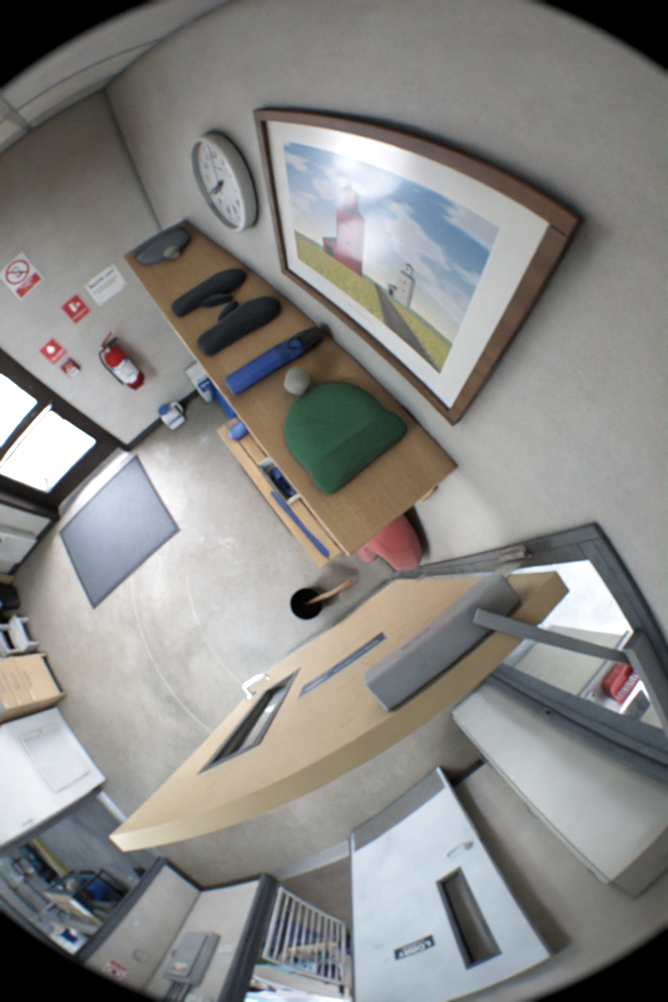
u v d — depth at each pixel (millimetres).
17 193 468
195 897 1342
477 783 1796
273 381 720
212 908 1173
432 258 334
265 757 493
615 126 61
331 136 255
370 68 131
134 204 1046
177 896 1219
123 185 896
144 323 1806
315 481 645
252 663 2286
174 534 2513
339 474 633
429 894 845
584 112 68
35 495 2197
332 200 368
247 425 694
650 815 380
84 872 1262
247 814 351
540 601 436
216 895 1398
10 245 675
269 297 766
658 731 633
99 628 2308
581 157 111
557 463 412
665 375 194
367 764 2080
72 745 1870
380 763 2082
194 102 292
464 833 1202
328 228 431
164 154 577
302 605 2355
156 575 2437
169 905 1033
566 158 122
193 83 229
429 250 327
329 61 135
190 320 775
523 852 913
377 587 2431
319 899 1595
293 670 1342
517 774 1127
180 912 1015
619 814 497
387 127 200
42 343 1300
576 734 1007
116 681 2197
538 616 431
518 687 1684
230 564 2467
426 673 425
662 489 264
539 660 2055
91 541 2489
